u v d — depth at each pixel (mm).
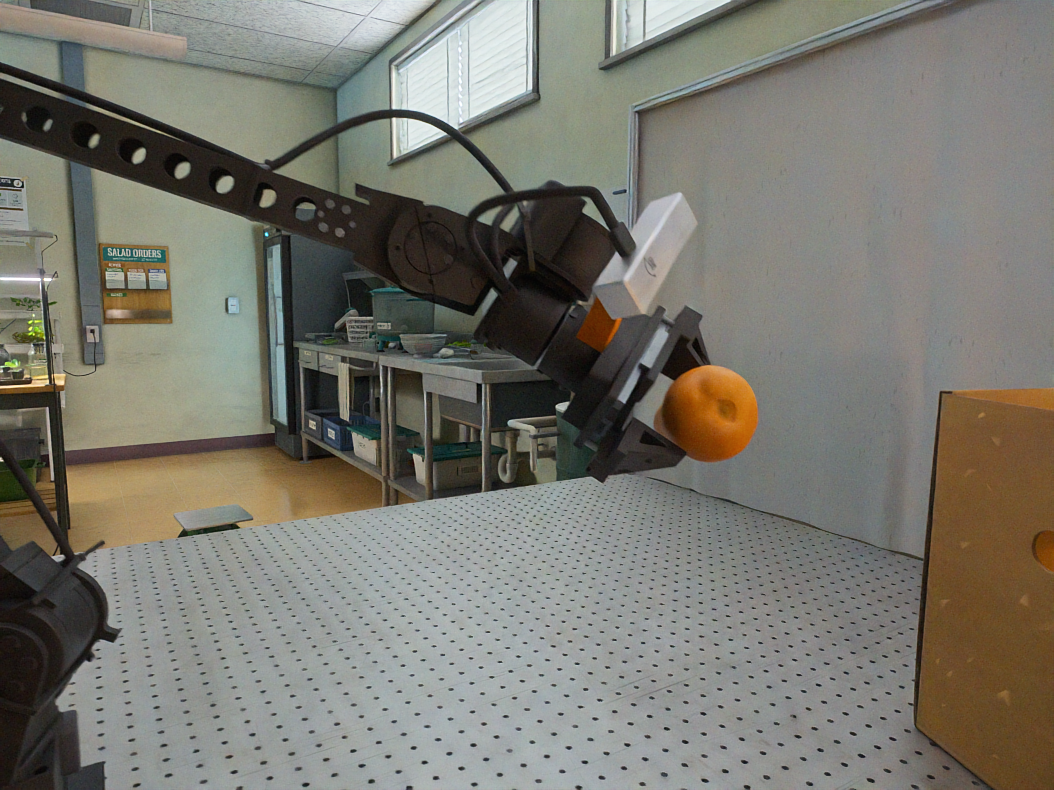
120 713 718
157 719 710
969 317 1086
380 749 662
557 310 505
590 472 508
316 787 609
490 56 3867
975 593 621
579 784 614
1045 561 685
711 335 1536
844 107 1243
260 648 857
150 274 5300
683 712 725
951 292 1107
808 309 1336
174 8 4318
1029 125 1003
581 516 1408
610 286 399
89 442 5228
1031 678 568
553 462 3478
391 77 4863
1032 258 1009
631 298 398
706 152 1519
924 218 1142
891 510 1212
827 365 1302
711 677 794
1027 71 1002
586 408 502
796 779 622
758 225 1416
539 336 502
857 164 1231
